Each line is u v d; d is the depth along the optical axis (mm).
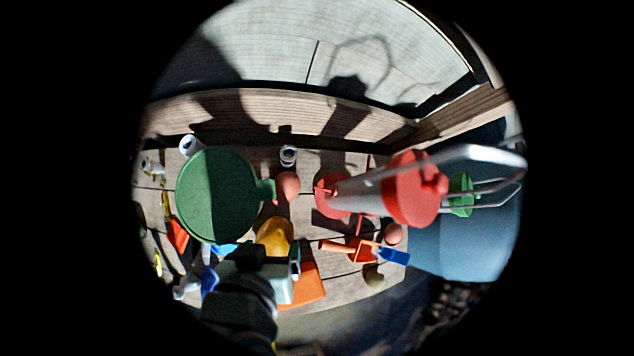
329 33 139
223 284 81
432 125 275
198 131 248
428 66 178
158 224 174
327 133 350
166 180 207
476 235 226
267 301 87
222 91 168
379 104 335
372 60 197
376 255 358
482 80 146
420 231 415
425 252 387
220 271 107
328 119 283
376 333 1068
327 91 288
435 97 271
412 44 142
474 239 229
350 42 155
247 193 181
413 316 1304
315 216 324
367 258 326
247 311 62
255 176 187
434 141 307
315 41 159
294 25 120
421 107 318
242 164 185
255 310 66
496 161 231
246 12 79
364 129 331
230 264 123
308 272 248
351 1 85
